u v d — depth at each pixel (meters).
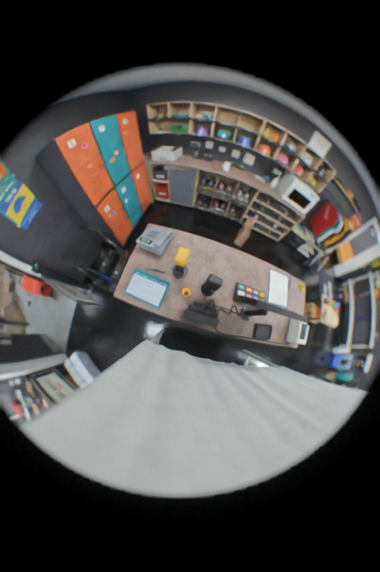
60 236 0.945
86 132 0.269
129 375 0.294
